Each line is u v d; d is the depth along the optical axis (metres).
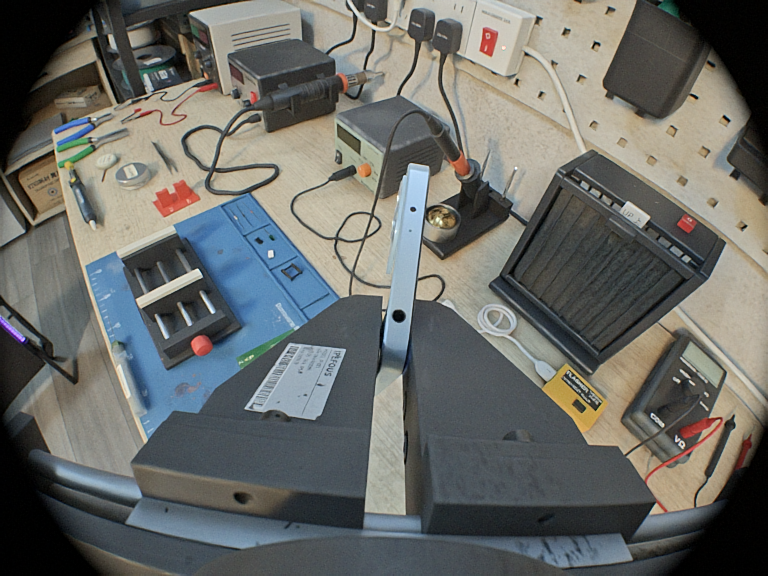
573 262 0.366
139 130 0.622
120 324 0.383
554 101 0.424
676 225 0.295
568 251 0.365
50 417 0.970
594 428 0.364
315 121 0.675
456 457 0.053
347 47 0.707
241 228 0.487
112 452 0.945
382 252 0.488
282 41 0.652
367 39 0.651
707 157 0.318
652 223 0.295
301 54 0.616
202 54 0.684
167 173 0.551
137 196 0.514
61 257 1.339
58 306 1.205
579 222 0.339
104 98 1.498
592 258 0.346
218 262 0.449
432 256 0.492
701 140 0.316
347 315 0.109
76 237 0.457
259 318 0.406
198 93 0.718
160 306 0.370
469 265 0.488
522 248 0.401
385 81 0.673
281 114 0.623
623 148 0.386
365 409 0.070
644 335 0.443
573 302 0.391
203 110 0.675
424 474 0.055
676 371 0.374
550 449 0.055
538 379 0.395
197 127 0.624
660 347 0.434
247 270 0.445
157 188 0.528
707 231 0.296
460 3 0.416
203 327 0.360
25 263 1.302
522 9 0.392
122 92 0.985
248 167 0.566
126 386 0.330
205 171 0.560
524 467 0.051
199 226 0.483
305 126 0.662
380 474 0.323
